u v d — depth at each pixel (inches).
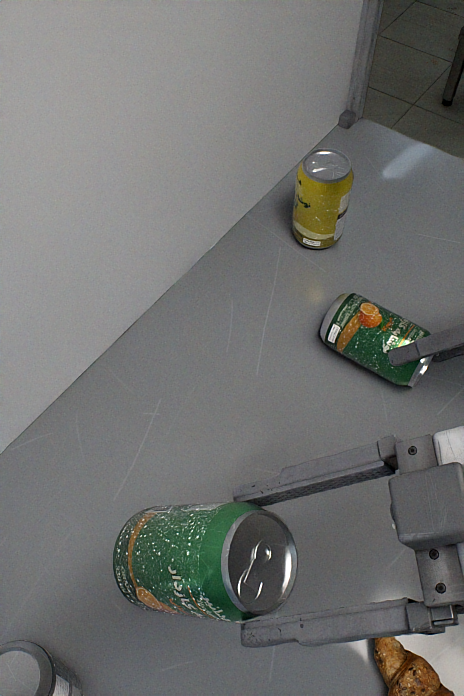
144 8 20.53
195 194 28.86
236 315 30.39
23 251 21.56
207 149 27.80
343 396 27.94
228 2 23.90
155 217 27.12
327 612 13.20
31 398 26.29
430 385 28.24
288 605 23.15
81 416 27.42
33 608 23.10
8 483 25.74
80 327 26.63
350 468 14.21
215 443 26.70
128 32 20.48
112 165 23.12
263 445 26.65
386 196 34.85
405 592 23.39
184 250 30.61
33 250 21.94
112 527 24.74
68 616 22.95
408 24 98.11
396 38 96.00
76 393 28.04
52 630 22.69
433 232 33.36
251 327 30.00
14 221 20.53
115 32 20.02
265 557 14.60
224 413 27.49
